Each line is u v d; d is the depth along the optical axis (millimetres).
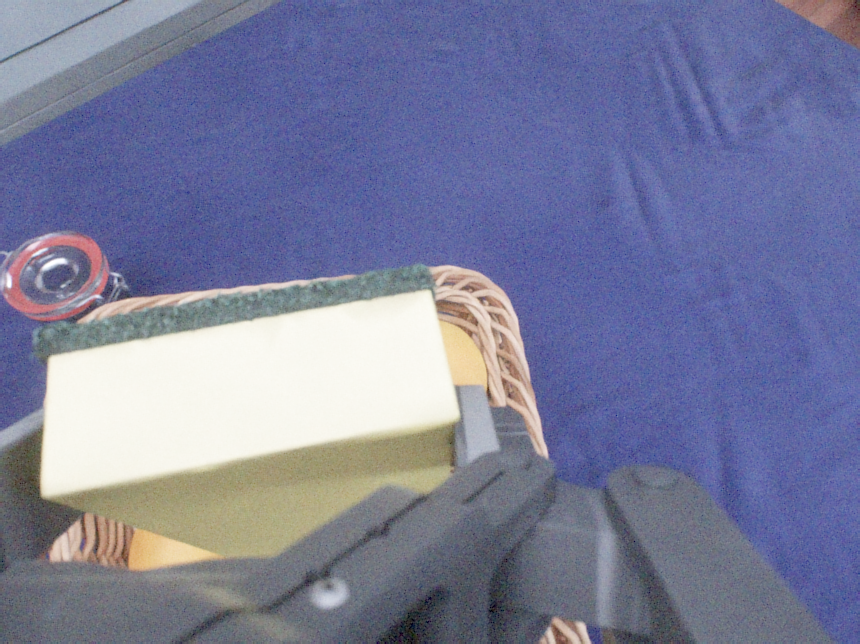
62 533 117
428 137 586
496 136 587
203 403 106
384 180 562
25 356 479
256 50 637
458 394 123
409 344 111
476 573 70
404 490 72
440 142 583
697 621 56
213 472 107
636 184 563
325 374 109
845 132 595
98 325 112
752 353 487
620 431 457
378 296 115
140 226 535
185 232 533
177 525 139
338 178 562
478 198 554
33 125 693
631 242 534
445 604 67
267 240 530
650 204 553
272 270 517
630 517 74
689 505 76
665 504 77
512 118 598
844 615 402
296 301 114
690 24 663
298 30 652
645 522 73
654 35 655
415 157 574
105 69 707
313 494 139
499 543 74
